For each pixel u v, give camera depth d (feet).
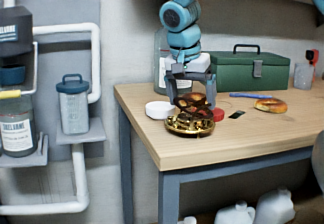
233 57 3.585
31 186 3.988
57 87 3.186
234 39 4.246
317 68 4.920
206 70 2.243
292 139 2.451
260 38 4.372
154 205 4.732
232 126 2.664
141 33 3.819
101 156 4.142
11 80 2.916
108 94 3.941
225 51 4.027
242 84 3.719
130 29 3.759
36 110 3.659
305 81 4.513
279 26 4.411
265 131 2.569
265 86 3.818
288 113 3.032
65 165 4.058
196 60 2.181
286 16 4.395
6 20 2.605
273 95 3.656
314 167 1.690
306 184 5.813
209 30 4.087
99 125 3.674
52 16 3.363
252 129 2.607
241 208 3.586
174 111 2.811
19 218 4.075
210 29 4.087
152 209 4.746
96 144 4.064
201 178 2.373
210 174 2.388
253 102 3.351
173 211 2.376
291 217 3.898
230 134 2.497
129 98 3.358
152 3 3.734
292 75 4.778
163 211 2.345
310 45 4.717
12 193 3.921
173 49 2.168
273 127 2.659
